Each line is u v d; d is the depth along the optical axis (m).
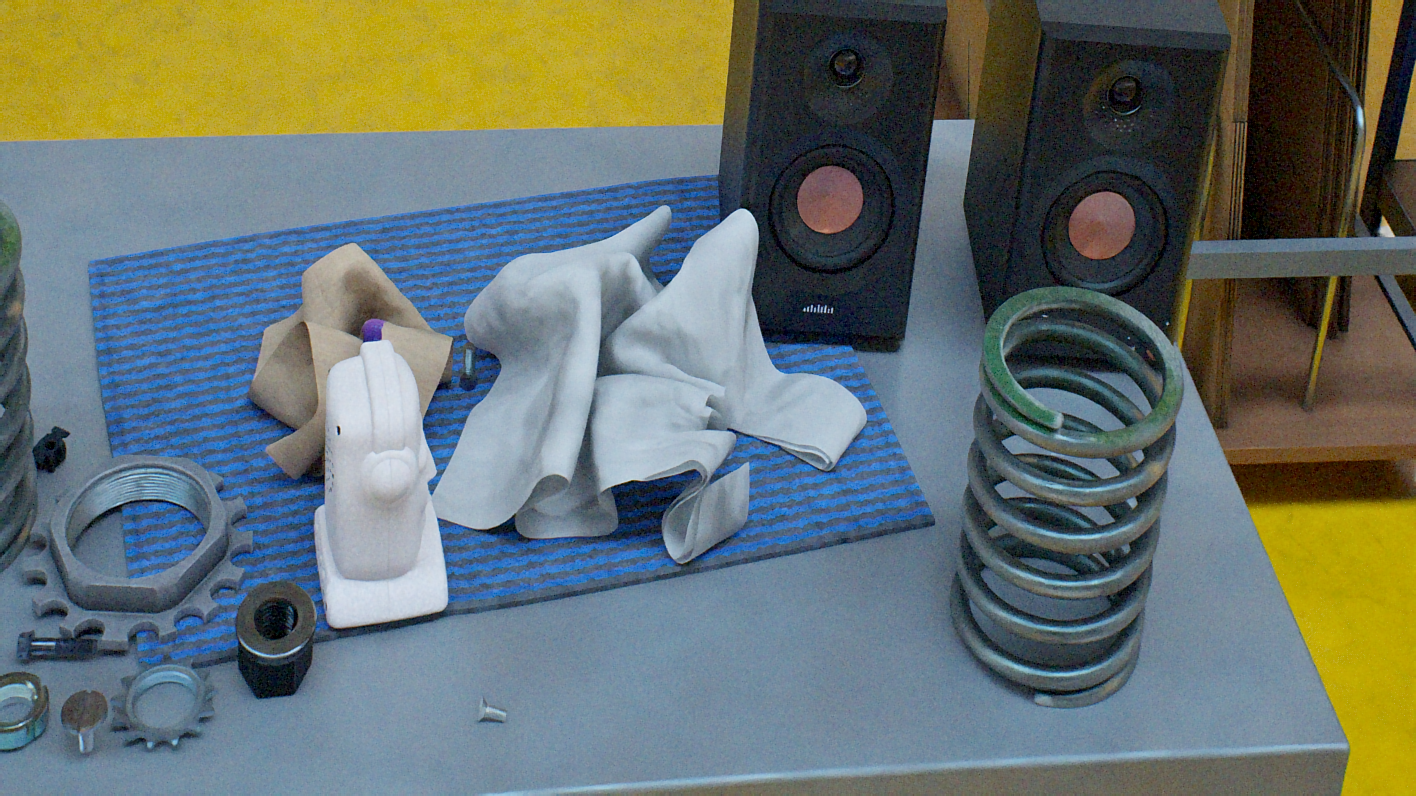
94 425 1.491
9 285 1.334
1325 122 2.848
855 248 1.568
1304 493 2.902
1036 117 1.517
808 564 1.445
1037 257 1.563
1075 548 1.326
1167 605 1.446
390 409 1.329
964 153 1.790
